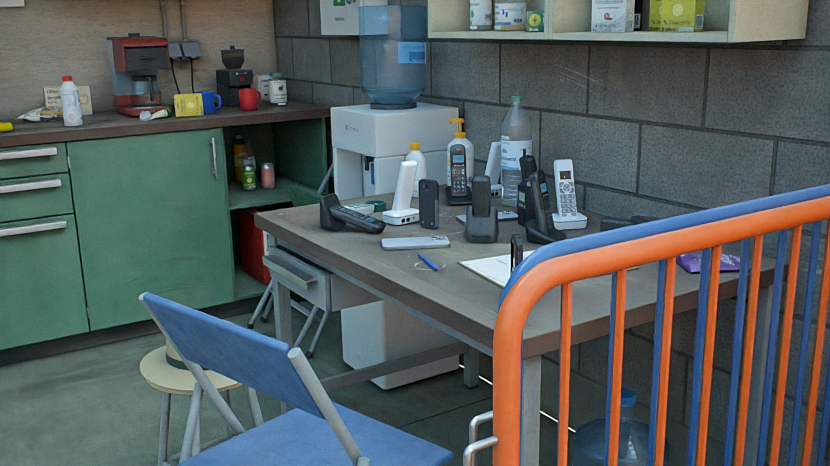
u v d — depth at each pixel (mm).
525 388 1479
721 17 1909
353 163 2973
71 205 3157
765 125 1874
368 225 2121
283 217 2338
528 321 1506
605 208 2345
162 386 1951
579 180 2417
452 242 2041
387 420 2709
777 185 1872
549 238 1985
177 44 3786
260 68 4093
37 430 2696
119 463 2482
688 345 2166
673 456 2272
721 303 2055
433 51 2948
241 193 3775
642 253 987
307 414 1785
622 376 2393
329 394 2905
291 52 3963
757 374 1886
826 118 1750
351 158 2964
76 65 3636
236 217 4152
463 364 3103
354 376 2650
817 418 1879
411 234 2124
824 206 1178
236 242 4179
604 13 2000
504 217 2237
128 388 2990
